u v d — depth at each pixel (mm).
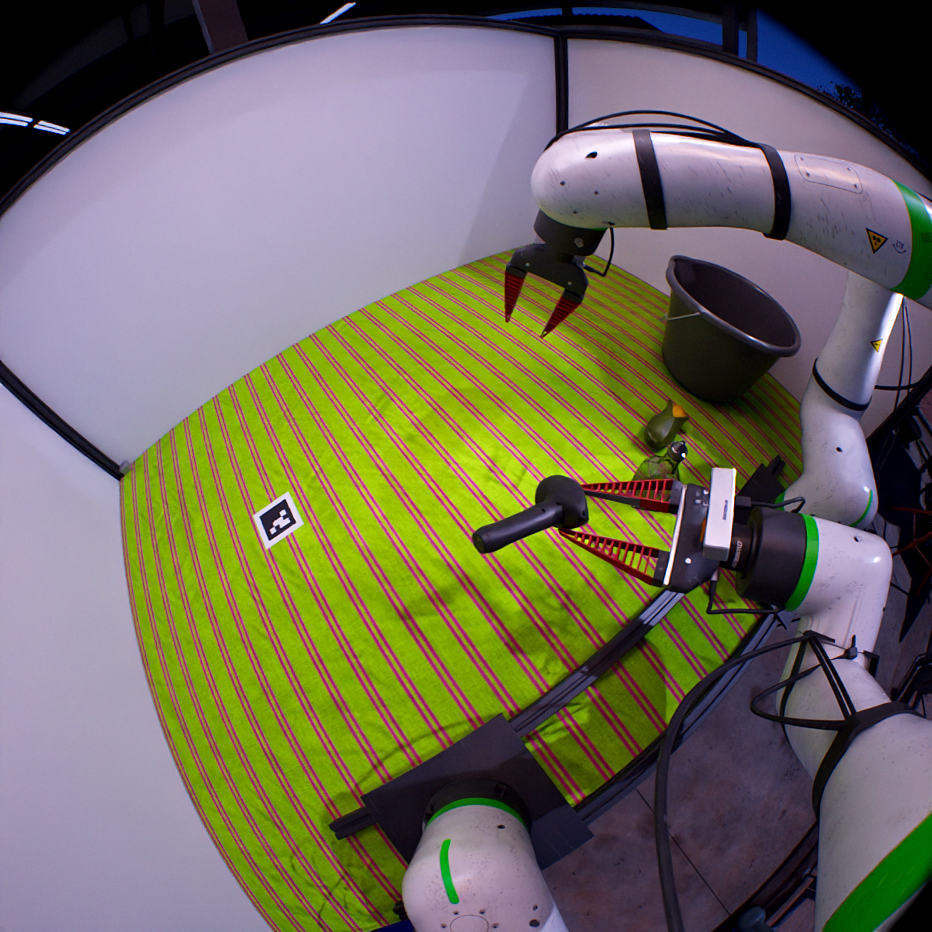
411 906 194
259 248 652
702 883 757
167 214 446
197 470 780
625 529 589
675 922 52
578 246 372
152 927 169
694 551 311
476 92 501
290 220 636
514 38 339
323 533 659
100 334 539
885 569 163
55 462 554
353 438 744
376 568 618
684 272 605
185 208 462
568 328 823
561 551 589
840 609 195
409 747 489
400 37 297
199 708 540
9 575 325
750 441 628
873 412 431
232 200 514
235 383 901
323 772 481
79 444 662
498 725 458
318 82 355
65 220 279
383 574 612
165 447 843
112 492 772
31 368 441
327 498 690
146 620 628
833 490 311
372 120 499
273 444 772
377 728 506
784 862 644
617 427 679
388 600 592
